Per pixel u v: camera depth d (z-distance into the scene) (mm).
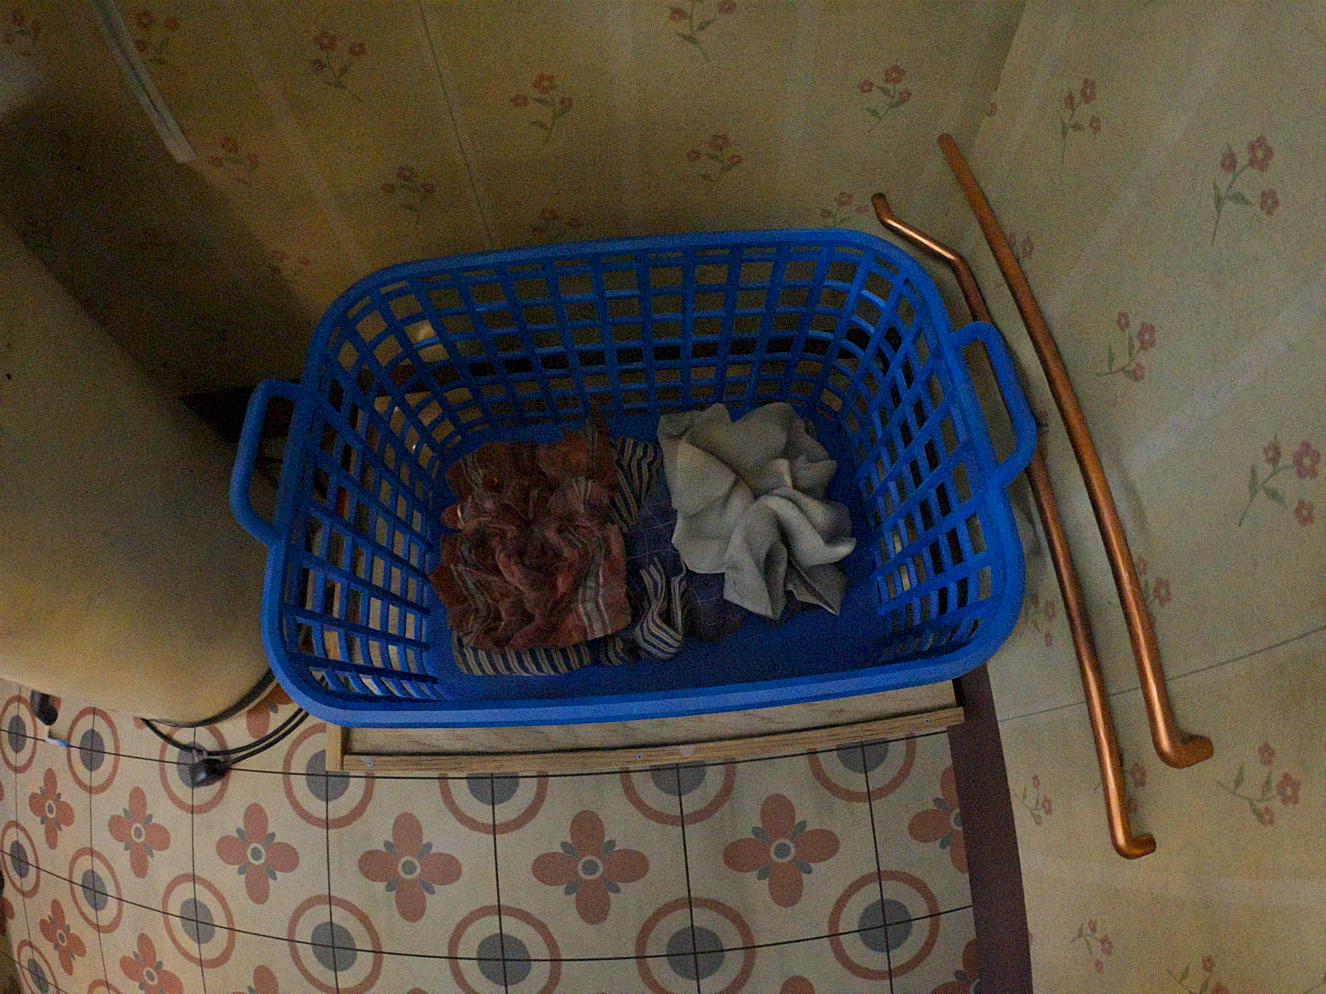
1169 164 284
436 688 588
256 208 477
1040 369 454
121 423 398
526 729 581
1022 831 492
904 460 556
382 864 596
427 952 556
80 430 349
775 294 570
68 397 337
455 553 570
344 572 472
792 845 617
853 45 414
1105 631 390
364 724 350
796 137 491
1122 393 361
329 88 394
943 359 473
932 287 491
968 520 601
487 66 405
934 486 508
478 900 585
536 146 477
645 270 532
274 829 602
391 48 377
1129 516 363
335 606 614
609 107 452
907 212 574
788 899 592
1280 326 229
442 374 741
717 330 722
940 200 561
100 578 378
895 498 583
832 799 637
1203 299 280
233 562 538
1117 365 363
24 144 331
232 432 792
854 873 602
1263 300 238
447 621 574
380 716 349
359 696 409
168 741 629
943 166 523
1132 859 319
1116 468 374
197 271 525
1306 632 221
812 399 701
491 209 530
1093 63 324
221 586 521
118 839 570
